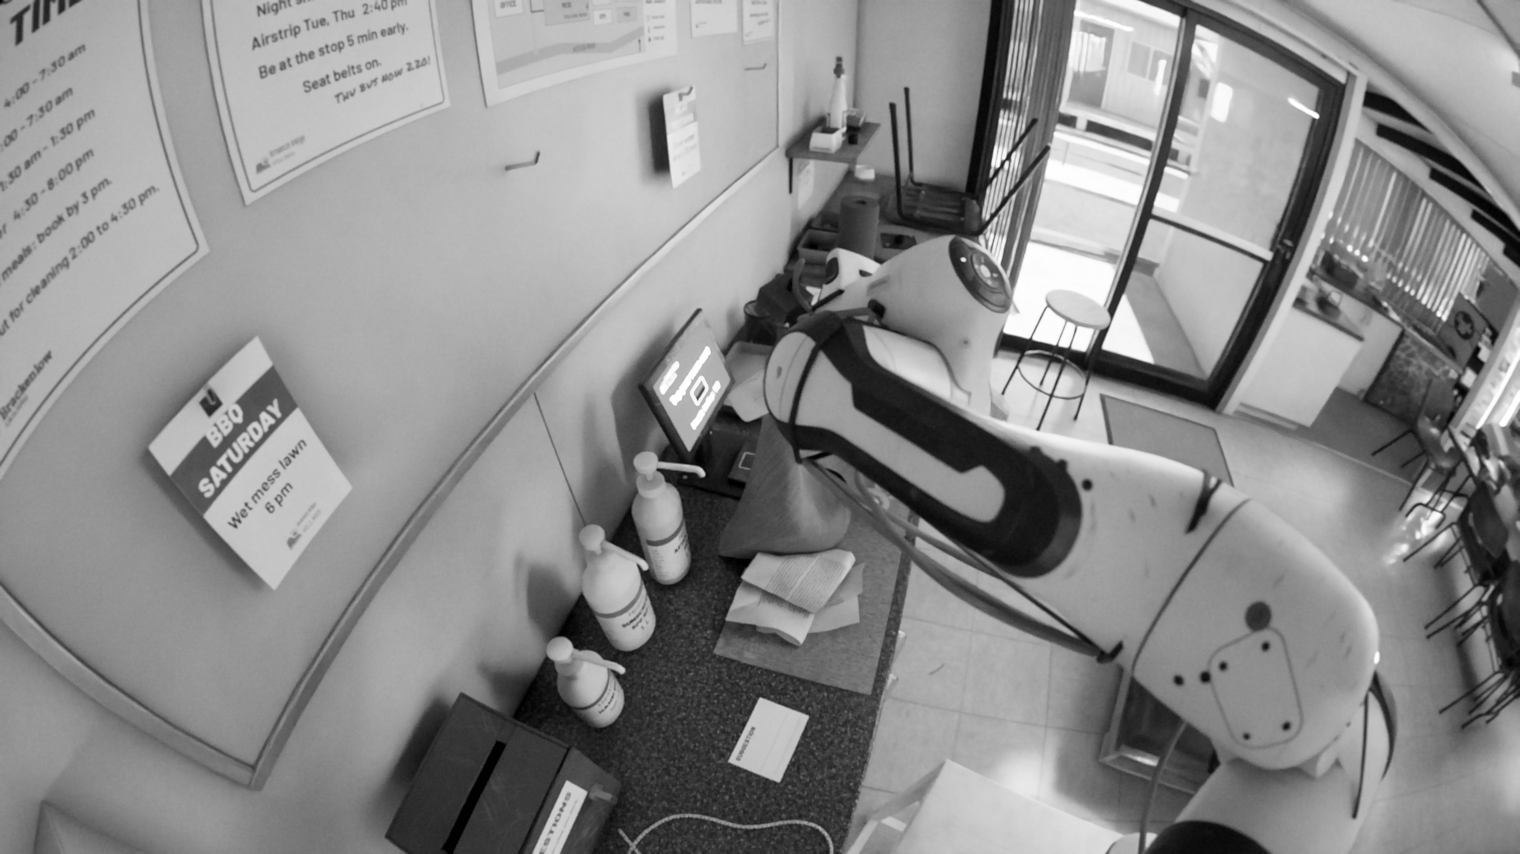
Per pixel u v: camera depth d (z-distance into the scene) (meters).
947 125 2.094
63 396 0.118
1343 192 2.232
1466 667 1.025
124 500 0.172
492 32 0.364
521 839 0.407
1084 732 1.434
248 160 0.208
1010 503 0.236
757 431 1.108
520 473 0.640
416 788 0.427
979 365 0.384
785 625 0.783
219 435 0.230
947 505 0.267
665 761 0.665
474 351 0.498
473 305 0.479
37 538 0.100
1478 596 1.279
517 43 0.399
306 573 0.337
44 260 0.083
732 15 0.799
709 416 0.958
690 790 0.638
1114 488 0.218
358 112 0.278
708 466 1.032
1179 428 2.418
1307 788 0.126
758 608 0.809
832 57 1.610
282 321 0.281
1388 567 1.652
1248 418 2.500
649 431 0.990
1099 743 1.400
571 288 0.633
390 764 0.452
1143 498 0.210
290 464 0.291
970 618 1.761
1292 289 1.858
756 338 1.274
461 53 0.345
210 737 0.228
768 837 0.593
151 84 0.110
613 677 0.686
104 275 0.131
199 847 0.188
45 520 0.108
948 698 1.566
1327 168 1.352
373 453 0.397
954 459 0.261
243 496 0.254
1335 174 1.348
